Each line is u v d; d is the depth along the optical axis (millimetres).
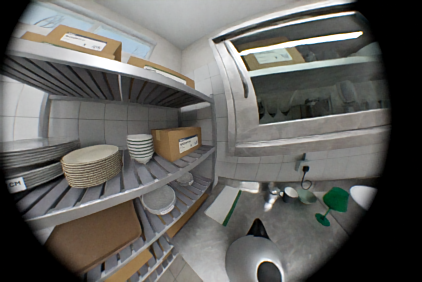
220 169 513
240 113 197
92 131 160
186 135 413
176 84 277
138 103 465
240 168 402
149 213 120
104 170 65
